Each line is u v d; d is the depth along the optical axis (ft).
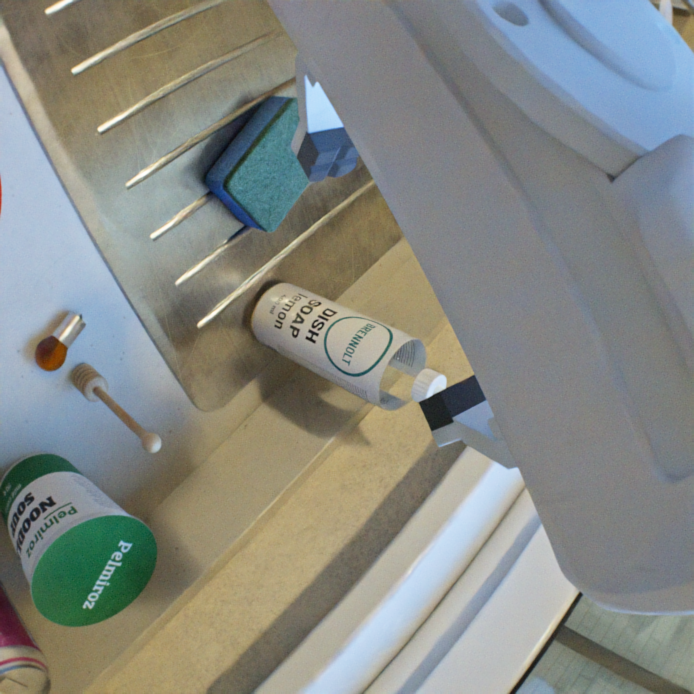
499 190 0.301
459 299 0.370
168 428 1.554
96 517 1.026
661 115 0.225
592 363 0.281
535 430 0.342
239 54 1.233
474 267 0.345
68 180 1.065
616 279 0.257
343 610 1.146
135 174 1.183
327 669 1.063
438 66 0.309
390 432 1.689
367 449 1.667
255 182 1.319
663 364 0.245
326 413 1.723
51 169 1.034
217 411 1.679
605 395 0.279
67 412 1.281
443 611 1.433
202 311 1.485
